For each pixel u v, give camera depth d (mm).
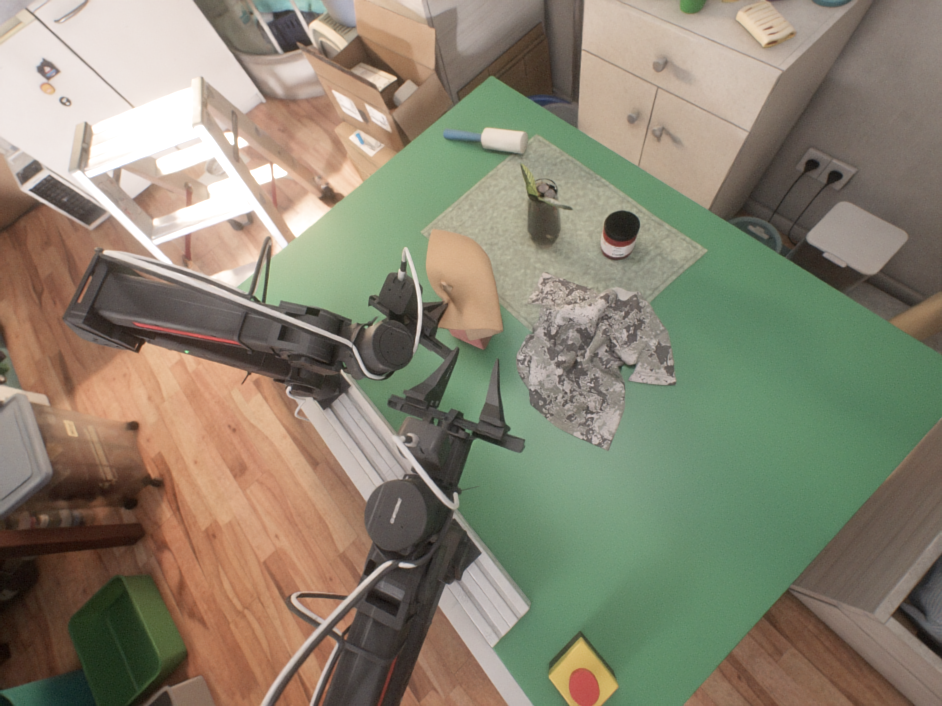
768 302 766
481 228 935
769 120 997
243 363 626
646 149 1215
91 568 1586
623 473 713
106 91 1870
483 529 723
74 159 1202
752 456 686
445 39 1414
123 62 1845
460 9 1379
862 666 1093
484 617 648
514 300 859
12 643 1542
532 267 877
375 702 407
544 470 738
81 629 1420
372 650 416
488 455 765
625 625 639
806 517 644
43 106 1768
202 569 1505
